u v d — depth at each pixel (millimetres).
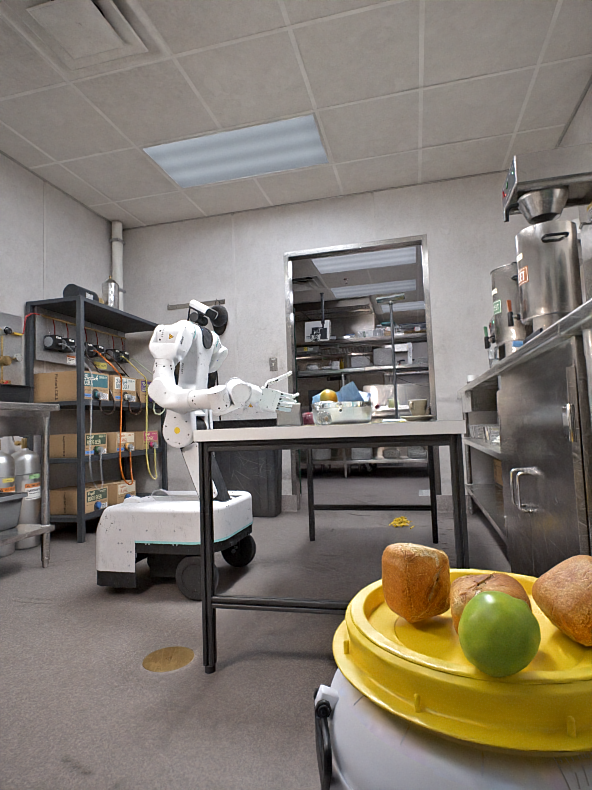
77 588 2130
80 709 1199
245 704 1193
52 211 3530
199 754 1017
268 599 1328
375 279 6188
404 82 2598
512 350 2356
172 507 1971
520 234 2017
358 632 519
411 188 3745
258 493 3626
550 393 1124
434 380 3612
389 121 2932
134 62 2375
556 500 1122
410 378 9127
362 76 2542
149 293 4268
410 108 2818
